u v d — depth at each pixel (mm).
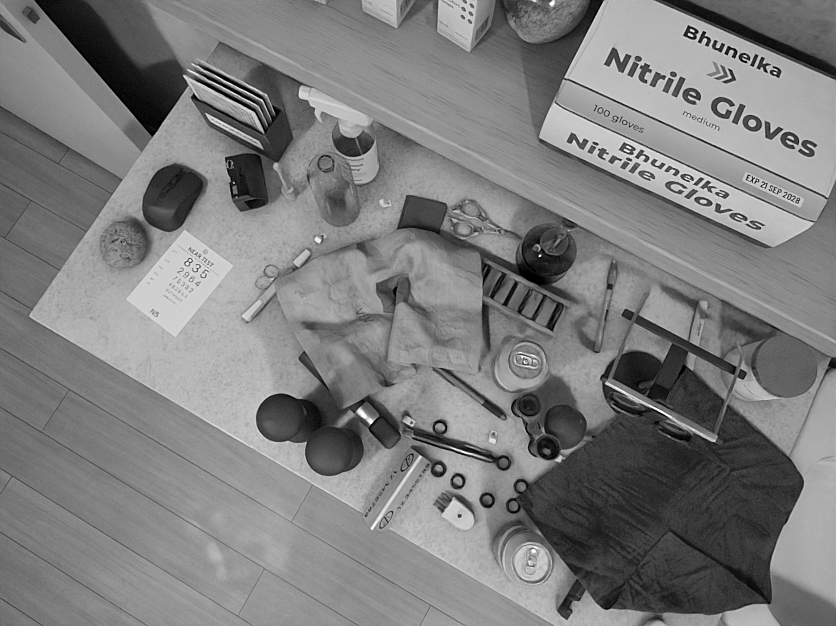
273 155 970
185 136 1004
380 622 1657
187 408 918
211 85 880
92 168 1914
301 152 998
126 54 1399
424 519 886
